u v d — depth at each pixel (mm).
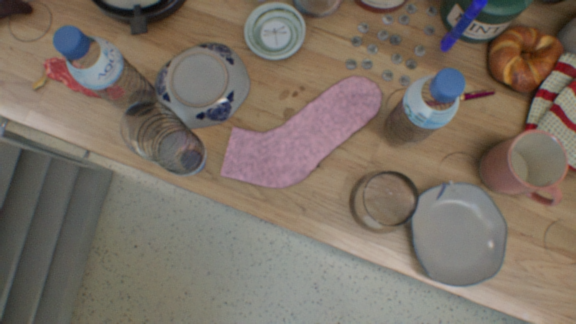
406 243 592
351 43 643
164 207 1515
